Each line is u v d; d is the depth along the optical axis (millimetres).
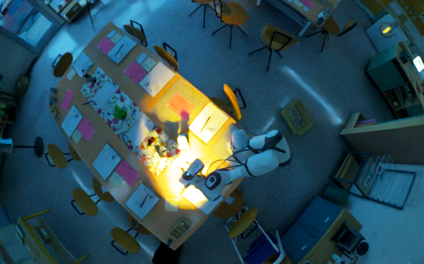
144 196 1428
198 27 2400
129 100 1506
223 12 1733
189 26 2399
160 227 1410
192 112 1510
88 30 2377
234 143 1119
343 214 1453
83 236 2049
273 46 1862
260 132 2277
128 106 1501
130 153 1465
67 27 2387
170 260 1872
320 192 2219
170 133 1490
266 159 779
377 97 2399
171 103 1512
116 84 1519
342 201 1822
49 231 1735
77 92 1503
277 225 2165
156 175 1452
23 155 2119
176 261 1888
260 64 2365
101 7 2432
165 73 1532
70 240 2020
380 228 1151
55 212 2059
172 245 1395
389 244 877
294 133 2234
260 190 2208
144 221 1410
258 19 2444
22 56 1851
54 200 2082
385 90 2207
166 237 1402
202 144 1488
